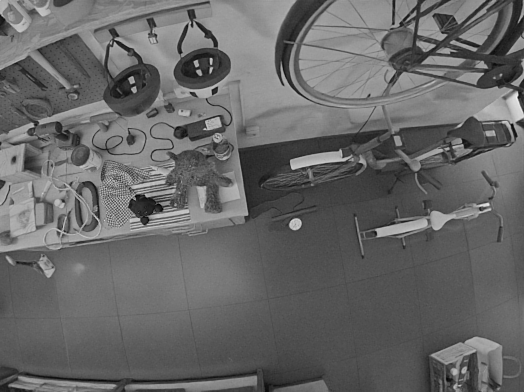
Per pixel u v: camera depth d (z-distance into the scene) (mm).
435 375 1791
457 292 1988
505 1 389
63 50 710
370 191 2135
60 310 1953
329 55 1128
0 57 478
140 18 737
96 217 1167
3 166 1080
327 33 980
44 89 909
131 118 1275
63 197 1207
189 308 1979
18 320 1922
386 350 1917
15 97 883
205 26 860
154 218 1190
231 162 1235
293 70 700
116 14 488
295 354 1921
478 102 1745
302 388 1804
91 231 1180
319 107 1634
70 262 2026
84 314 1954
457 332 1927
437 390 1737
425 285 2004
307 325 1960
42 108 1022
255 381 1774
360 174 2158
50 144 1247
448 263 2032
